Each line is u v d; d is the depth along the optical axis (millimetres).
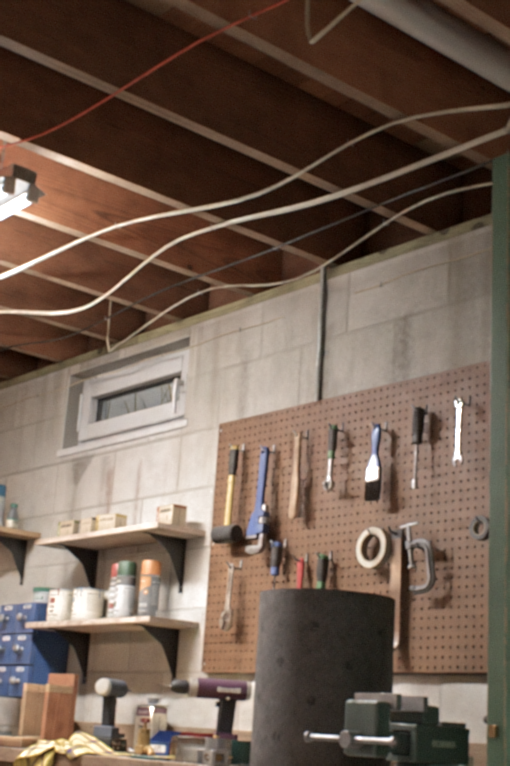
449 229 3585
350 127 3451
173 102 3038
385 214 3530
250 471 3973
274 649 2779
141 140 3481
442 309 3519
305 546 3695
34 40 2797
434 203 3637
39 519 4967
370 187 3463
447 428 3373
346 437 3665
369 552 3487
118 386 4828
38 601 4603
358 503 3564
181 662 4065
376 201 3470
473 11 2540
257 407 4060
